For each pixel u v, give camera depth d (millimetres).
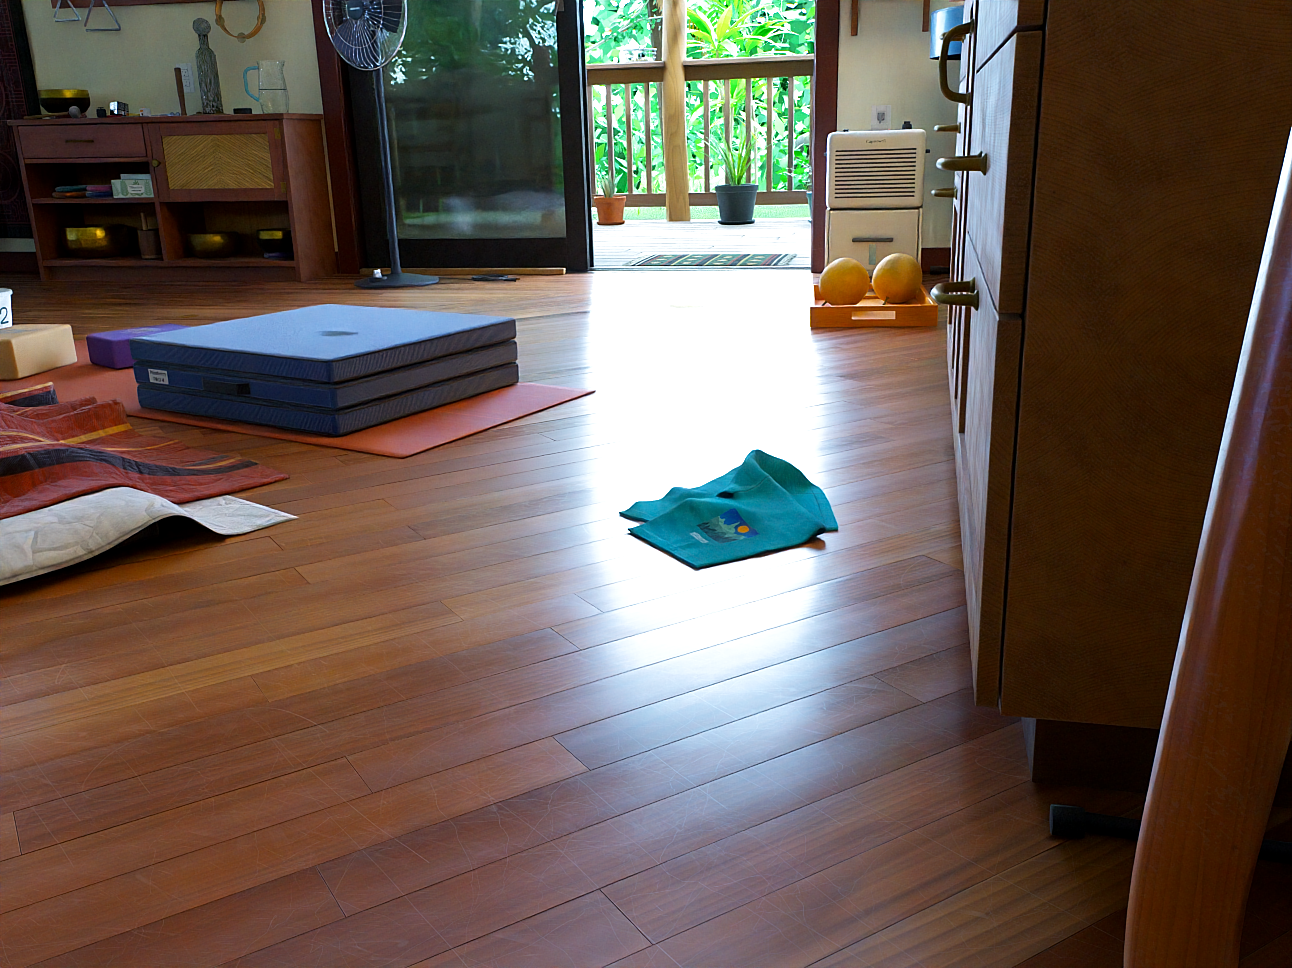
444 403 2435
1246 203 815
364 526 1704
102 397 2617
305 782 1029
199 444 2200
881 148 3990
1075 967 779
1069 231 846
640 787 1003
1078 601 921
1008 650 945
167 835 958
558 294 4139
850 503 1743
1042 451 894
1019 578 926
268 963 805
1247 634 305
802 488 1803
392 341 2331
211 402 2367
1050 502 904
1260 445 294
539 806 980
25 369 2853
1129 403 870
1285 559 297
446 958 803
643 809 971
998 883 865
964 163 1147
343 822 966
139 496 1654
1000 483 911
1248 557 300
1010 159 844
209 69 4680
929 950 798
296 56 4768
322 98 4776
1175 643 913
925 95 4269
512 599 1419
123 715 1161
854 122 4350
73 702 1192
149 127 4658
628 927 828
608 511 1739
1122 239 839
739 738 1079
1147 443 875
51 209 4984
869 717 1110
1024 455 898
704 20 9022
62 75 5027
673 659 1244
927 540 1578
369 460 2056
